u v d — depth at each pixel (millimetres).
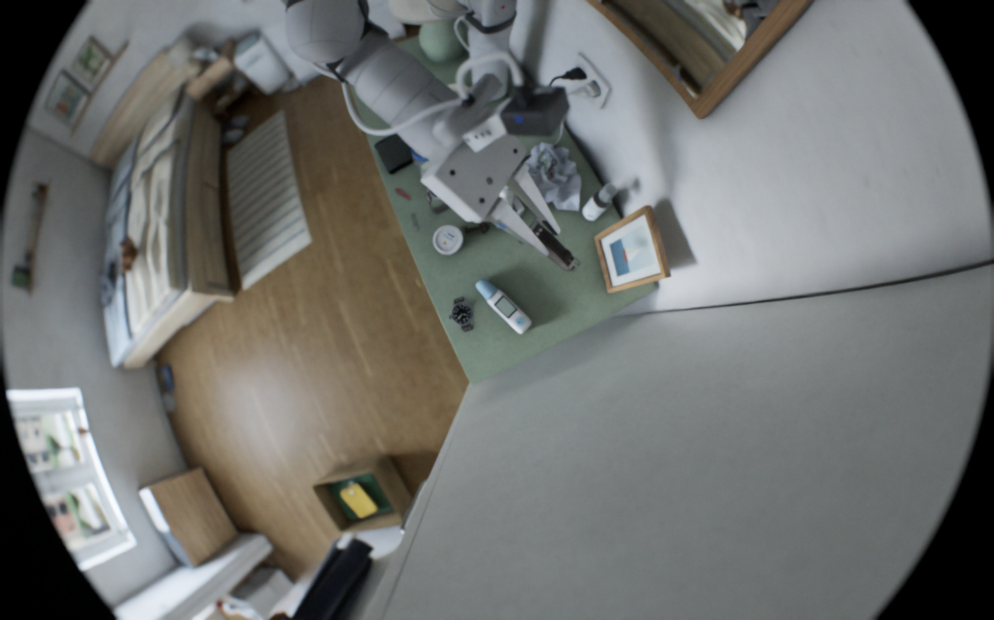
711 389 228
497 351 595
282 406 1332
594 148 613
